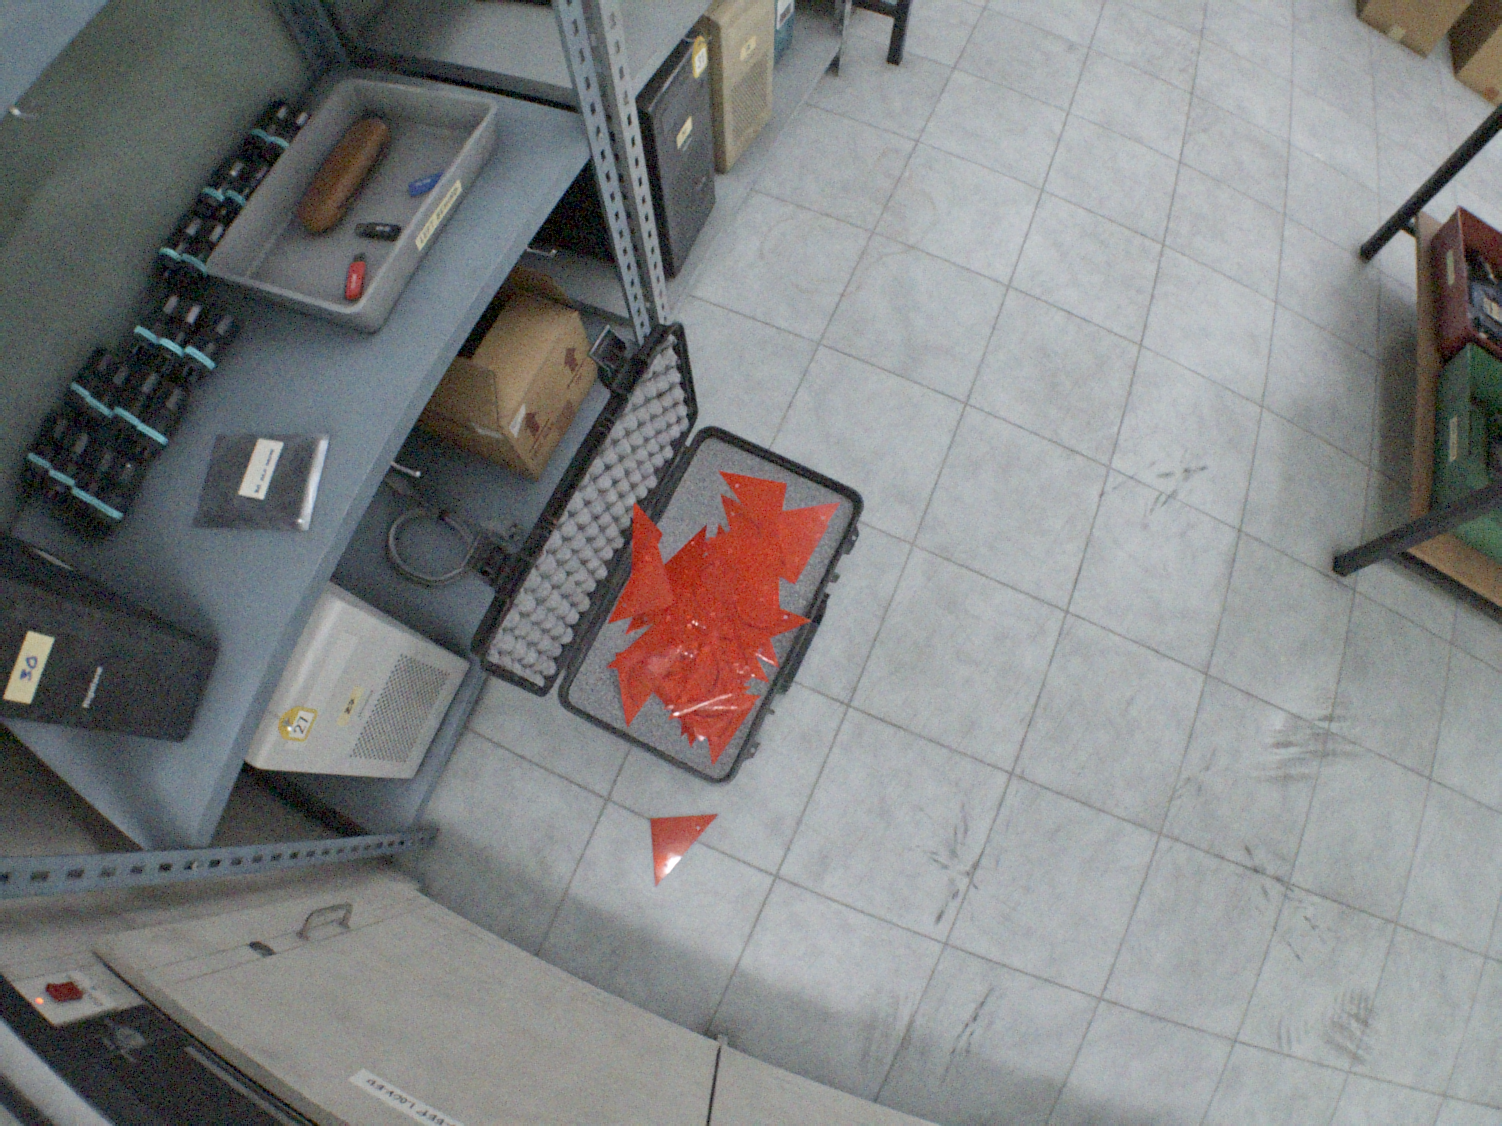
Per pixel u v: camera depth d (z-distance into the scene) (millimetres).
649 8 881
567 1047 808
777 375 1446
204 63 691
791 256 1520
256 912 721
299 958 681
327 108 768
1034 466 1409
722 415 1422
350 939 797
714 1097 840
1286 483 1416
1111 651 1320
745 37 1172
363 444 709
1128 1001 1159
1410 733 1283
